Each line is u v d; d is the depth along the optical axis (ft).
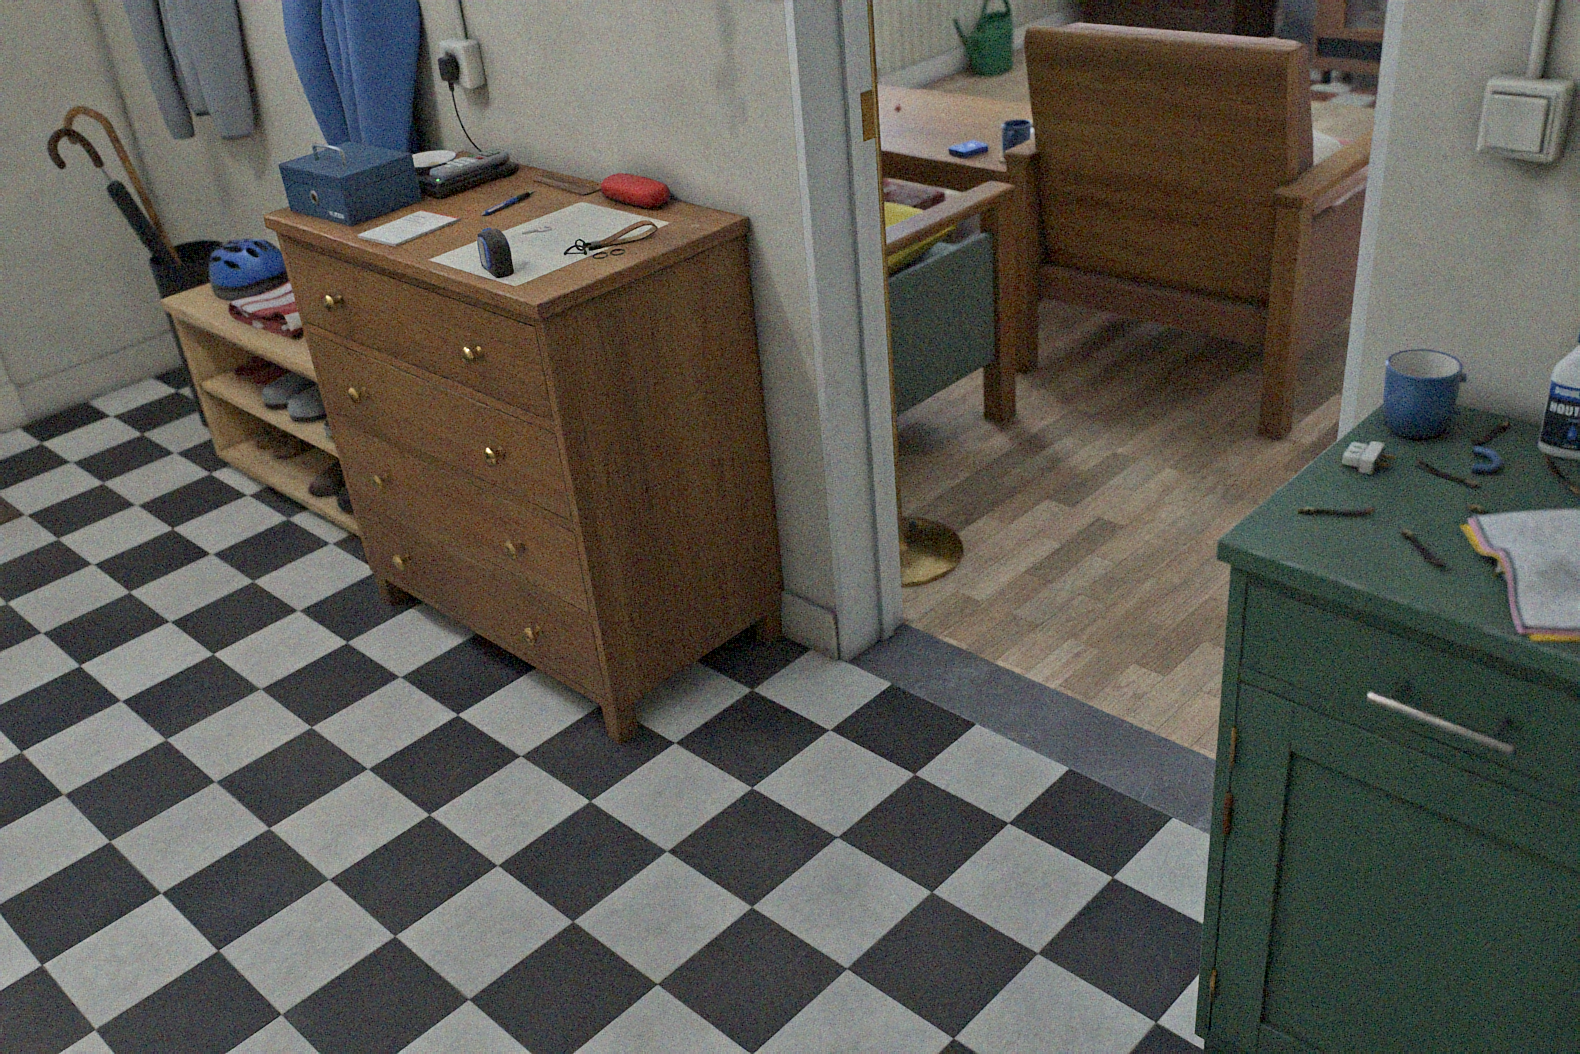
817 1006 6.949
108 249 13.829
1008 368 11.831
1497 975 5.069
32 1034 7.224
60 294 13.634
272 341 10.728
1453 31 5.159
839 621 9.200
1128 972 6.964
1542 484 5.150
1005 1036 6.704
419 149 10.180
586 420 7.782
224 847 8.306
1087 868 7.579
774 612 9.478
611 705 8.625
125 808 8.685
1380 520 5.038
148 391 14.180
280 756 8.992
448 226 8.468
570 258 7.802
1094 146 11.474
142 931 7.779
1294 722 5.185
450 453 8.687
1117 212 11.712
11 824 8.651
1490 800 4.755
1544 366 5.438
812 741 8.670
